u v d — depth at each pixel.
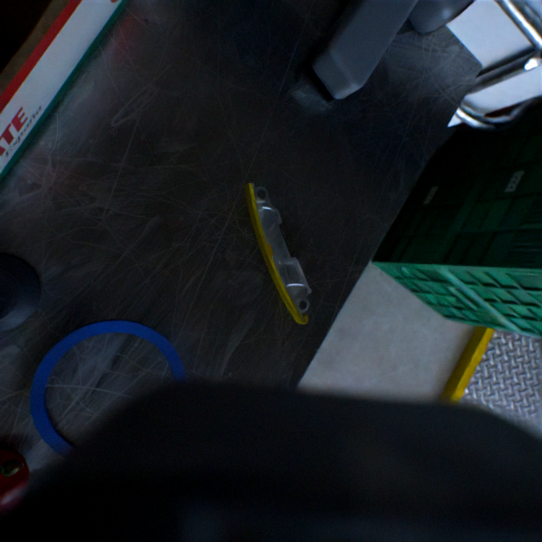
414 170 0.394
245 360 0.346
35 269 0.293
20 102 0.228
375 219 0.382
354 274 0.377
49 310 0.297
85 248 0.303
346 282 0.374
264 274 0.349
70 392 0.303
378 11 0.331
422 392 1.526
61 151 0.296
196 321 0.331
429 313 1.524
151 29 0.313
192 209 0.327
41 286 0.295
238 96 0.336
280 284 0.343
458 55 0.406
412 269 1.309
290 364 0.359
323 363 1.389
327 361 1.394
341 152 0.368
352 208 0.373
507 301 1.134
